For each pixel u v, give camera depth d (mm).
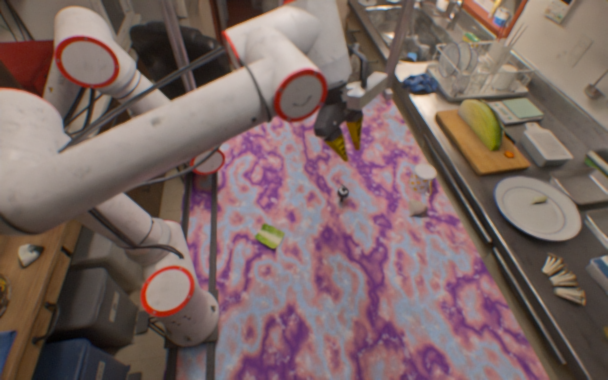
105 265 1451
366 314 890
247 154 1287
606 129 1244
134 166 371
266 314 885
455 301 919
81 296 1267
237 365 804
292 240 1037
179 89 1757
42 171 355
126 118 1649
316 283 945
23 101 448
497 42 1557
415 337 854
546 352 925
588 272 948
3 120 407
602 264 920
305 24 456
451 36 1928
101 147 361
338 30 481
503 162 1210
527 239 1023
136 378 1449
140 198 1716
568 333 841
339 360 815
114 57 670
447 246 1034
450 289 941
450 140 1322
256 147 1314
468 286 948
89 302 1253
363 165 1260
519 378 797
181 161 401
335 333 857
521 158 1226
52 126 463
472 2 1963
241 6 4213
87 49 637
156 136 368
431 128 1363
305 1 447
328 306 903
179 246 778
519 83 1565
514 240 1020
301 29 457
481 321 884
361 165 1260
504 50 1553
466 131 1323
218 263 980
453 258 1007
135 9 2038
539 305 896
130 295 1728
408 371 802
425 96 1521
